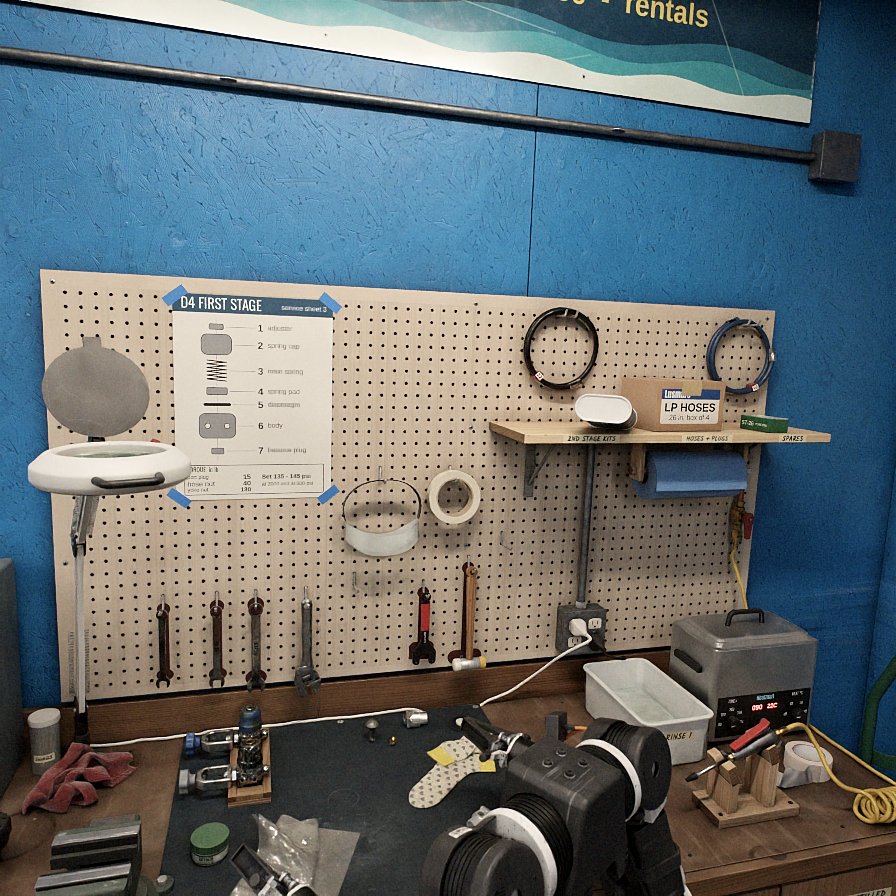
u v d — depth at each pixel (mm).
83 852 897
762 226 1639
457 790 1284
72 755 1259
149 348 1302
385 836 1158
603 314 1537
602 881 997
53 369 937
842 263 1715
